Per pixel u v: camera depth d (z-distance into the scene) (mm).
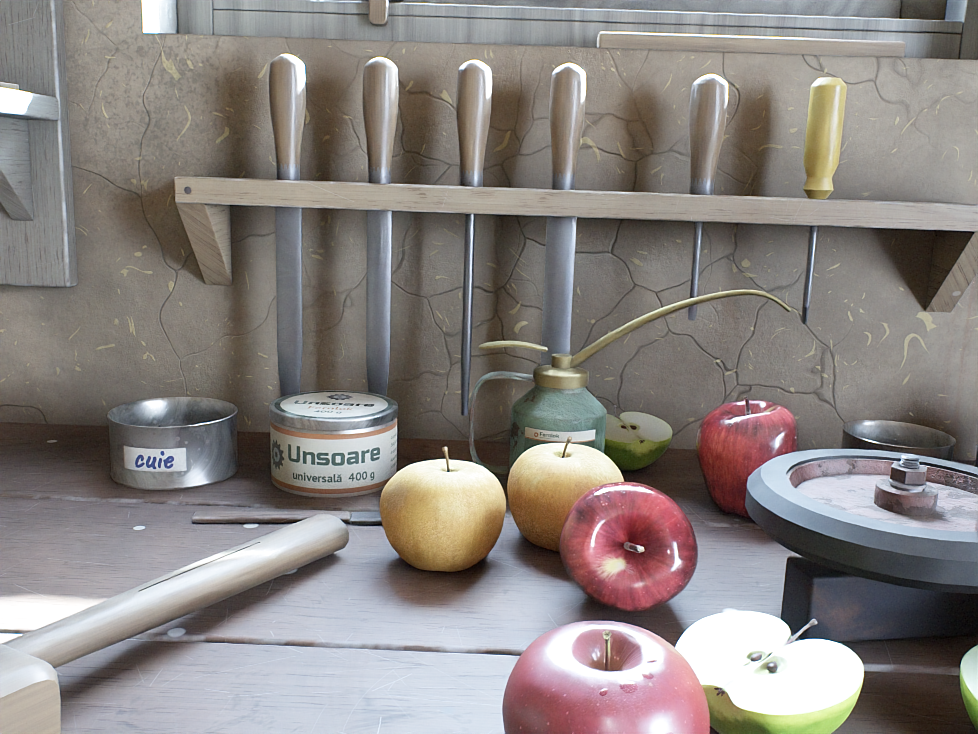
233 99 856
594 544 518
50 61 832
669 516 522
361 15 918
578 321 889
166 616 476
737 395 900
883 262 872
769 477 532
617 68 843
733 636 437
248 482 747
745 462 676
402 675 467
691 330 888
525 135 857
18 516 658
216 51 848
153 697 440
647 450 786
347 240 879
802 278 876
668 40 862
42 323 901
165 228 881
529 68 845
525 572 595
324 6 917
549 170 862
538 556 621
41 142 846
